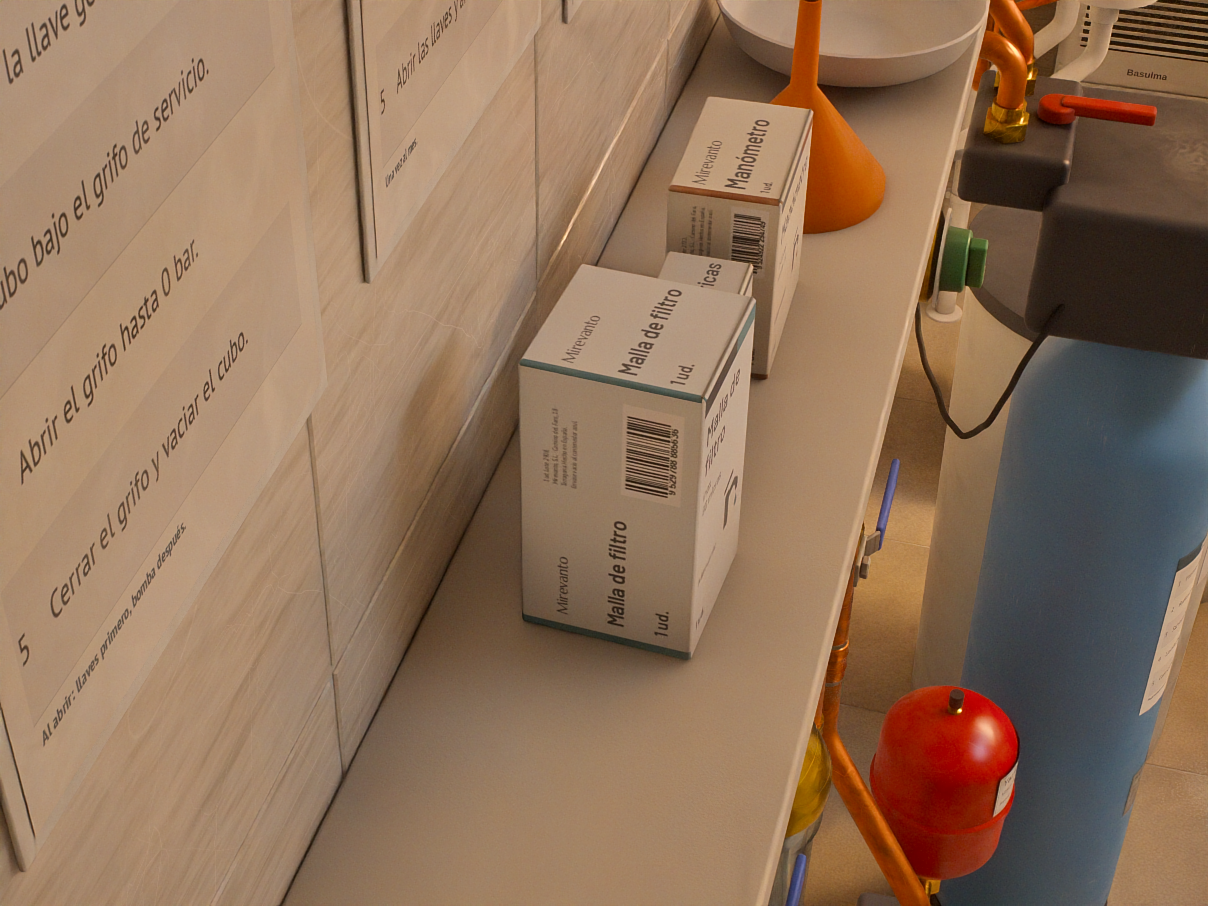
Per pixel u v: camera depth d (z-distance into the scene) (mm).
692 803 557
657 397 544
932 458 2876
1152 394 1667
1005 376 2056
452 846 544
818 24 776
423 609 618
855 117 872
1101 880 2053
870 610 2619
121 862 419
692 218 681
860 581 2663
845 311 752
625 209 809
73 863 395
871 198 804
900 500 2800
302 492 490
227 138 402
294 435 471
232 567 452
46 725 367
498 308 644
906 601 2633
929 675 2394
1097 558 1748
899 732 1671
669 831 549
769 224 675
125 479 382
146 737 420
